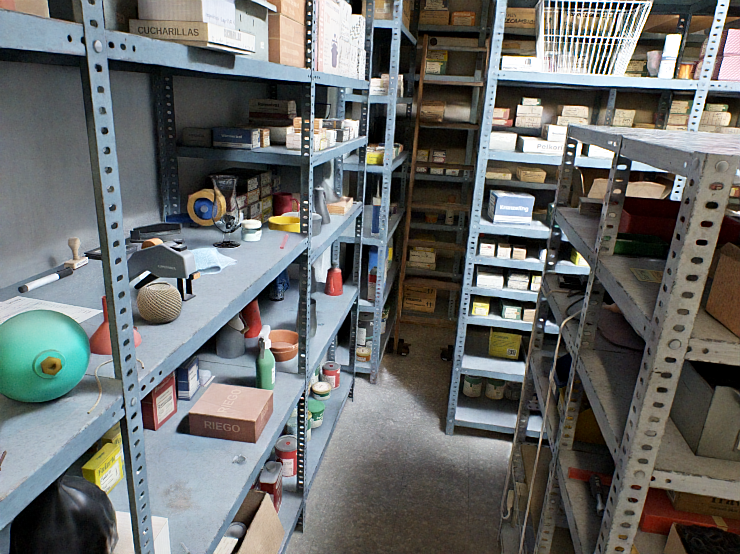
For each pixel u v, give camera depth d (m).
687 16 2.380
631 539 0.882
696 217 0.710
